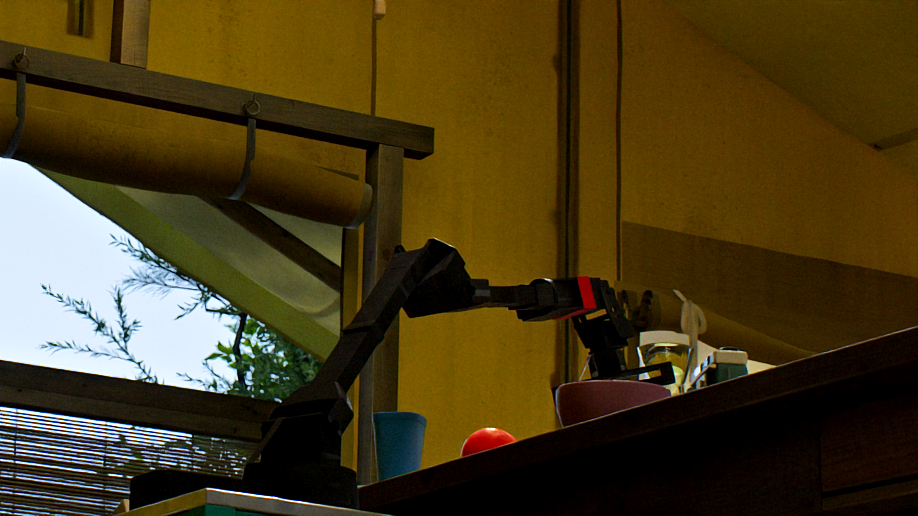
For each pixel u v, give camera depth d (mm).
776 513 2588
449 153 6530
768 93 7008
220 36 6340
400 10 6584
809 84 6953
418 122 6515
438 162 6507
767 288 6838
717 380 2737
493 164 6575
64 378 9133
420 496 3122
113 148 5953
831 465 2521
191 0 6339
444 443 6311
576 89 6740
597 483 2883
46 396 9057
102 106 6147
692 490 2721
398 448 3278
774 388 2518
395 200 6304
